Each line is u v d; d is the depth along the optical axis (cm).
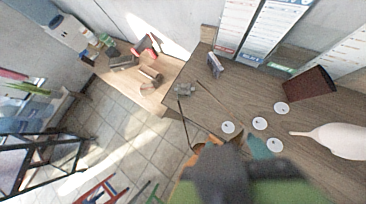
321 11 17.2
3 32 92.8
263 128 26.1
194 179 5.3
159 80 60.3
